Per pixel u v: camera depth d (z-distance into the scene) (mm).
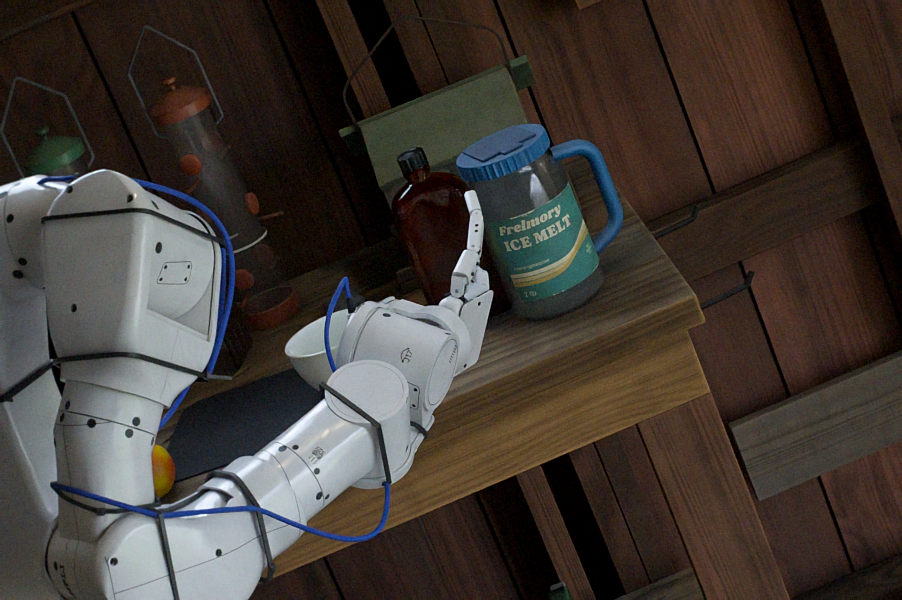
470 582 3332
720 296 2664
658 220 3178
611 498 3217
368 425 2085
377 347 2155
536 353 2508
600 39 3100
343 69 3065
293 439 2072
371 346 2156
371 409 2093
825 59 3153
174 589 1944
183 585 1952
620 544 3242
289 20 3035
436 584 3325
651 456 2571
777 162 3189
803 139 3184
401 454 2137
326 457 2066
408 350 2147
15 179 3051
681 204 3191
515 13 3073
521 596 3369
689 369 2543
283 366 2771
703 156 3172
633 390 2542
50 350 2907
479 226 2303
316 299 2939
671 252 3161
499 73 2826
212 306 2025
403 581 3317
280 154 3092
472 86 2826
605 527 3230
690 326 2500
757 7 3115
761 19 3121
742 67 3139
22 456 2081
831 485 3359
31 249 2002
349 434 2080
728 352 3271
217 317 2031
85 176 1967
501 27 3078
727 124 3162
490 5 3066
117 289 1922
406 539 3296
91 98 3031
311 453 2062
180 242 1983
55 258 1956
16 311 2069
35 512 2094
